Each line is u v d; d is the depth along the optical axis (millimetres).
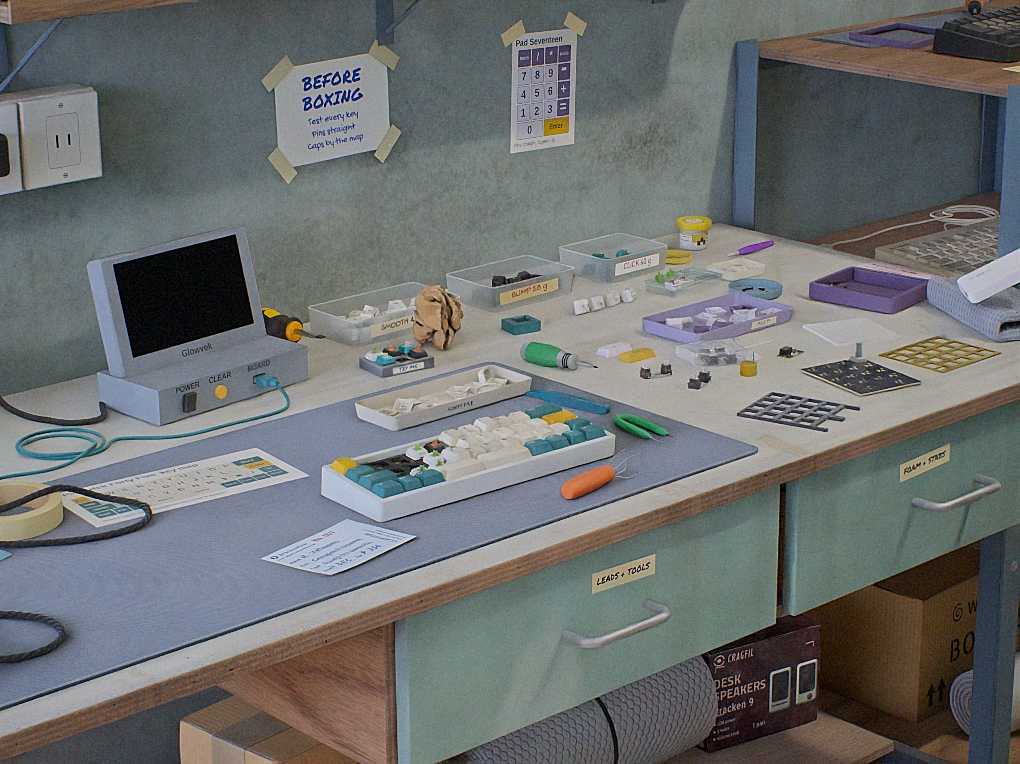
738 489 2029
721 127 2884
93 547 1881
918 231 3065
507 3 2600
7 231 2235
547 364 2340
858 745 2801
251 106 2395
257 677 1974
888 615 2949
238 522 1931
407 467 2000
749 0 2866
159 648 1692
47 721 1588
